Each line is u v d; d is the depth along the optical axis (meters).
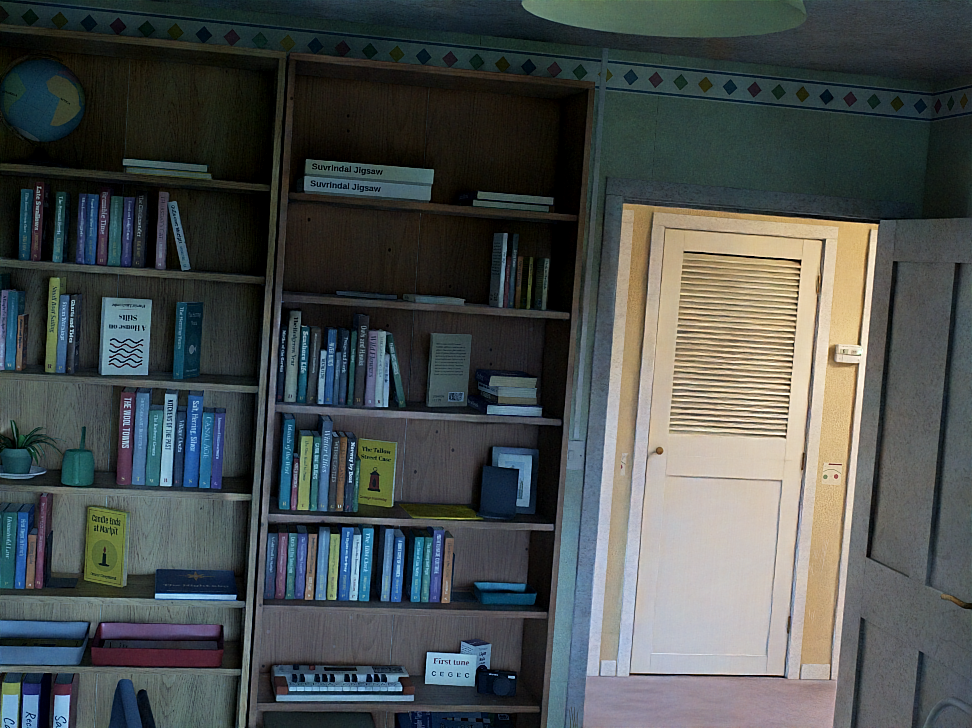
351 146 3.892
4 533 3.613
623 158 4.071
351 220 3.908
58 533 3.829
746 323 6.319
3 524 3.612
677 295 6.225
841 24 3.420
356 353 3.752
